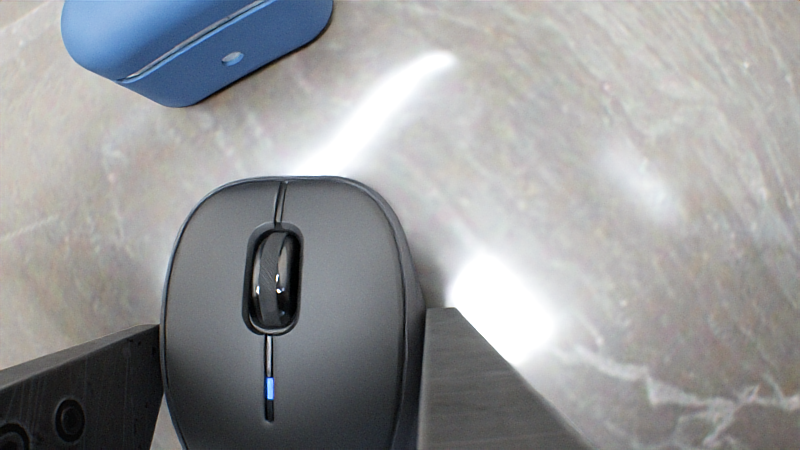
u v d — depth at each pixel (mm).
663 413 111
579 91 114
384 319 93
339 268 95
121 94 124
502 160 115
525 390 51
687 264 111
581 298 113
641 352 111
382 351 92
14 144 128
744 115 109
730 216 110
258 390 89
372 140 118
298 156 119
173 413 95
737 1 109
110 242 124
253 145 120
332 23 119
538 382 114
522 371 114
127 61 82
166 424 122
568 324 113
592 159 113
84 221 125
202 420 91
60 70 126
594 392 112
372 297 94
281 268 93
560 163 114
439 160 116
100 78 125
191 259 99
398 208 117
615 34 113
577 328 113
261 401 89
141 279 123
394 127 117
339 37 119
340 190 101
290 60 120
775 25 108
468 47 116
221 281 96
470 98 116
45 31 128
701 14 111
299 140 119
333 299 93
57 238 125
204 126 121
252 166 120
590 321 113
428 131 117
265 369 91
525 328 114
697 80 111
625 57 113
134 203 123
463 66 116
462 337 77
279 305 92
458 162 116
